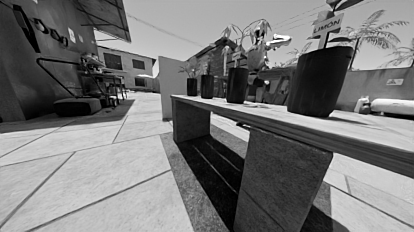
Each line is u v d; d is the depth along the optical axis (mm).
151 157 648
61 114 1287
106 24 2712
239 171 586
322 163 139
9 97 1015
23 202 351
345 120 222
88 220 320
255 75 1150
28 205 341
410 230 341
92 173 496
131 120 1360
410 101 3473
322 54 213
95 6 2286
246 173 256
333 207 412
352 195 474
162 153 697
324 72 214
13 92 1025
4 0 968
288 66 1021
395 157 96
